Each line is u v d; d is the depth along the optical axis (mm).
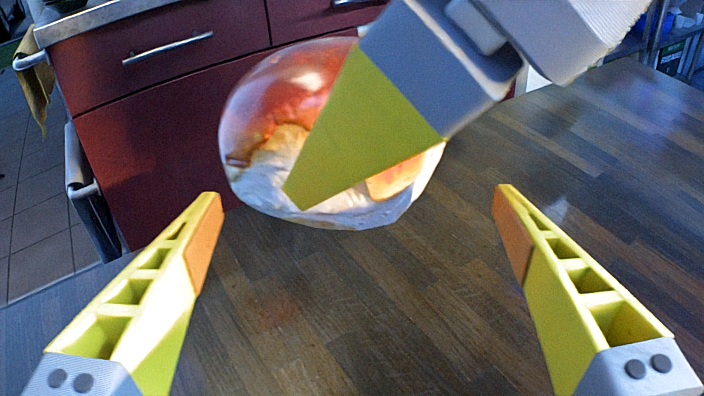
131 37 619
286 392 258
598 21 52
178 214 844
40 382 63
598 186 394
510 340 275
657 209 361
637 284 296
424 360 270
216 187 862
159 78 684
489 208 379
